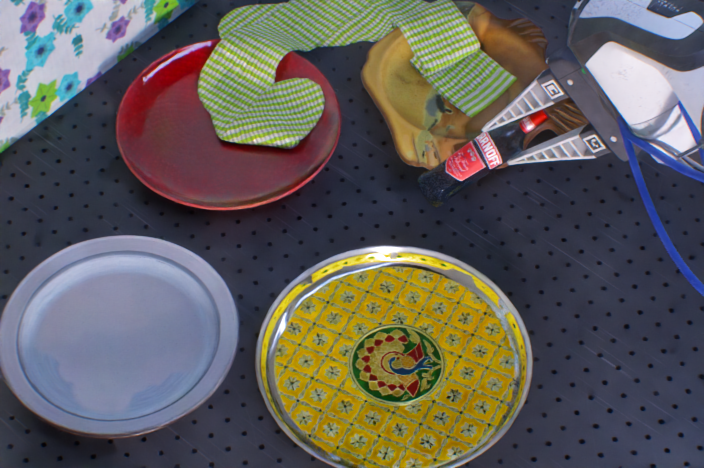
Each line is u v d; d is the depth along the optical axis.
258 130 2.003
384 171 1.999
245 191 1.964
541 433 1.782
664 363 1.835
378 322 1.867
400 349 1.844
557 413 1.797
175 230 1.945
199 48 2.084
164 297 1.873
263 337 1.840
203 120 2.036
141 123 2.025
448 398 1.807
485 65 2.066
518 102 1.714
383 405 1.802
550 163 2.006
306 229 1.946
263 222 1.952
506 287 1.897
